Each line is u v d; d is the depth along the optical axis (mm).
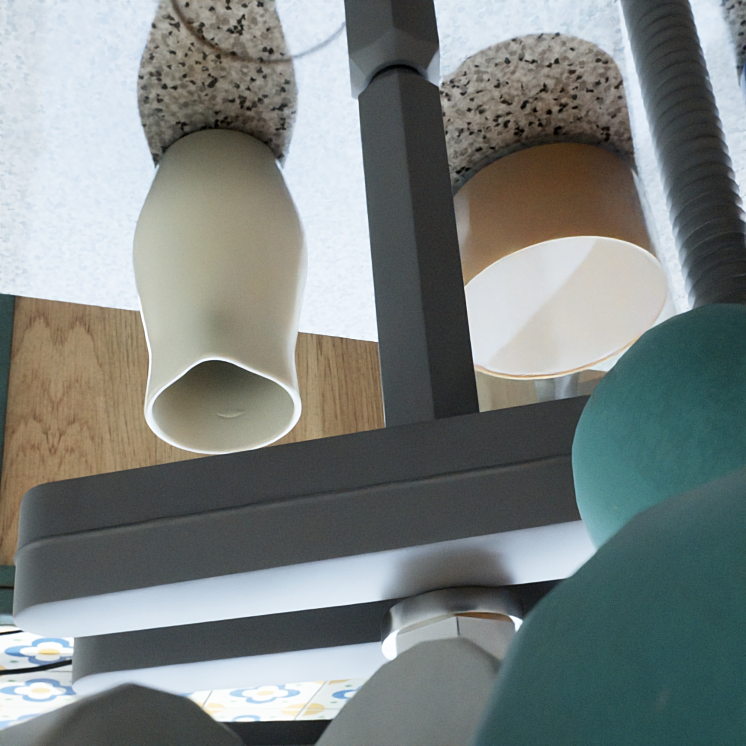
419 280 200
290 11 408
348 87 442
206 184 427
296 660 195
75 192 476
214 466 169
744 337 73
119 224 496
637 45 233
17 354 1231
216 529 164
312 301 559
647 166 499
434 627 174
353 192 494
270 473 167
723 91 465
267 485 166
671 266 565
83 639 195
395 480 164
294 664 197
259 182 435
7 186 469
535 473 162
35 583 165
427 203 210
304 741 1294
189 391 454
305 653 193
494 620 175
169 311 417
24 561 167
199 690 204
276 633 193
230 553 163
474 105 457
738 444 68
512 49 434
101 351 1270
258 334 413
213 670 195
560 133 476
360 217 509
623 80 454
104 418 1236
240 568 161
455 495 162
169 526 166
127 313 1303
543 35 430
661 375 74
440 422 167
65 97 431
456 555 163
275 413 448
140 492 169
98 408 1238
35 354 1239
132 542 165
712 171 213
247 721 1286
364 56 228
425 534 160
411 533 160
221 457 169
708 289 203
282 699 1404
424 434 166
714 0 424
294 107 448
